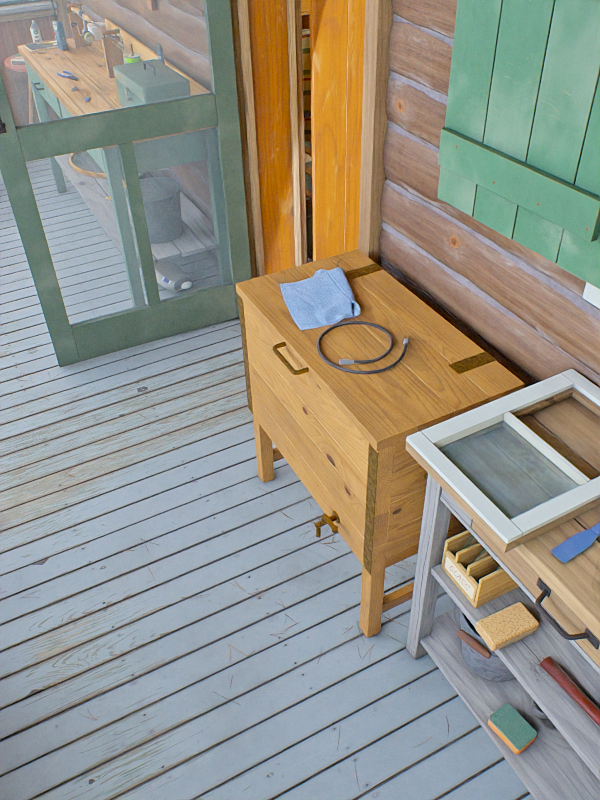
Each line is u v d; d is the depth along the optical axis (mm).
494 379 1654
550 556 1247
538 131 1373
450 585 1658
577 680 1474
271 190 2966
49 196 4296
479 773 1728
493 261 1728
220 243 3287
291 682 1914
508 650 1529
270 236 3091
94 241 3843
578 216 1337
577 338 1552
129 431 2688
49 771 1756
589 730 1396
